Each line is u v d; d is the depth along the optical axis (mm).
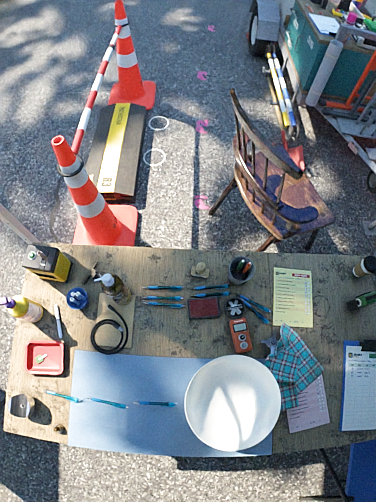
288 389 844
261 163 1591
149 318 934
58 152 1071
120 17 1655
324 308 955
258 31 2277
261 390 815
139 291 968
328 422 801
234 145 1329
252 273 913
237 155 1296
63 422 791
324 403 826
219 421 793
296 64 1938
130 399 830
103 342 893
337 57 1449
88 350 886
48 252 855
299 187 1539
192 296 959
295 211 1197
